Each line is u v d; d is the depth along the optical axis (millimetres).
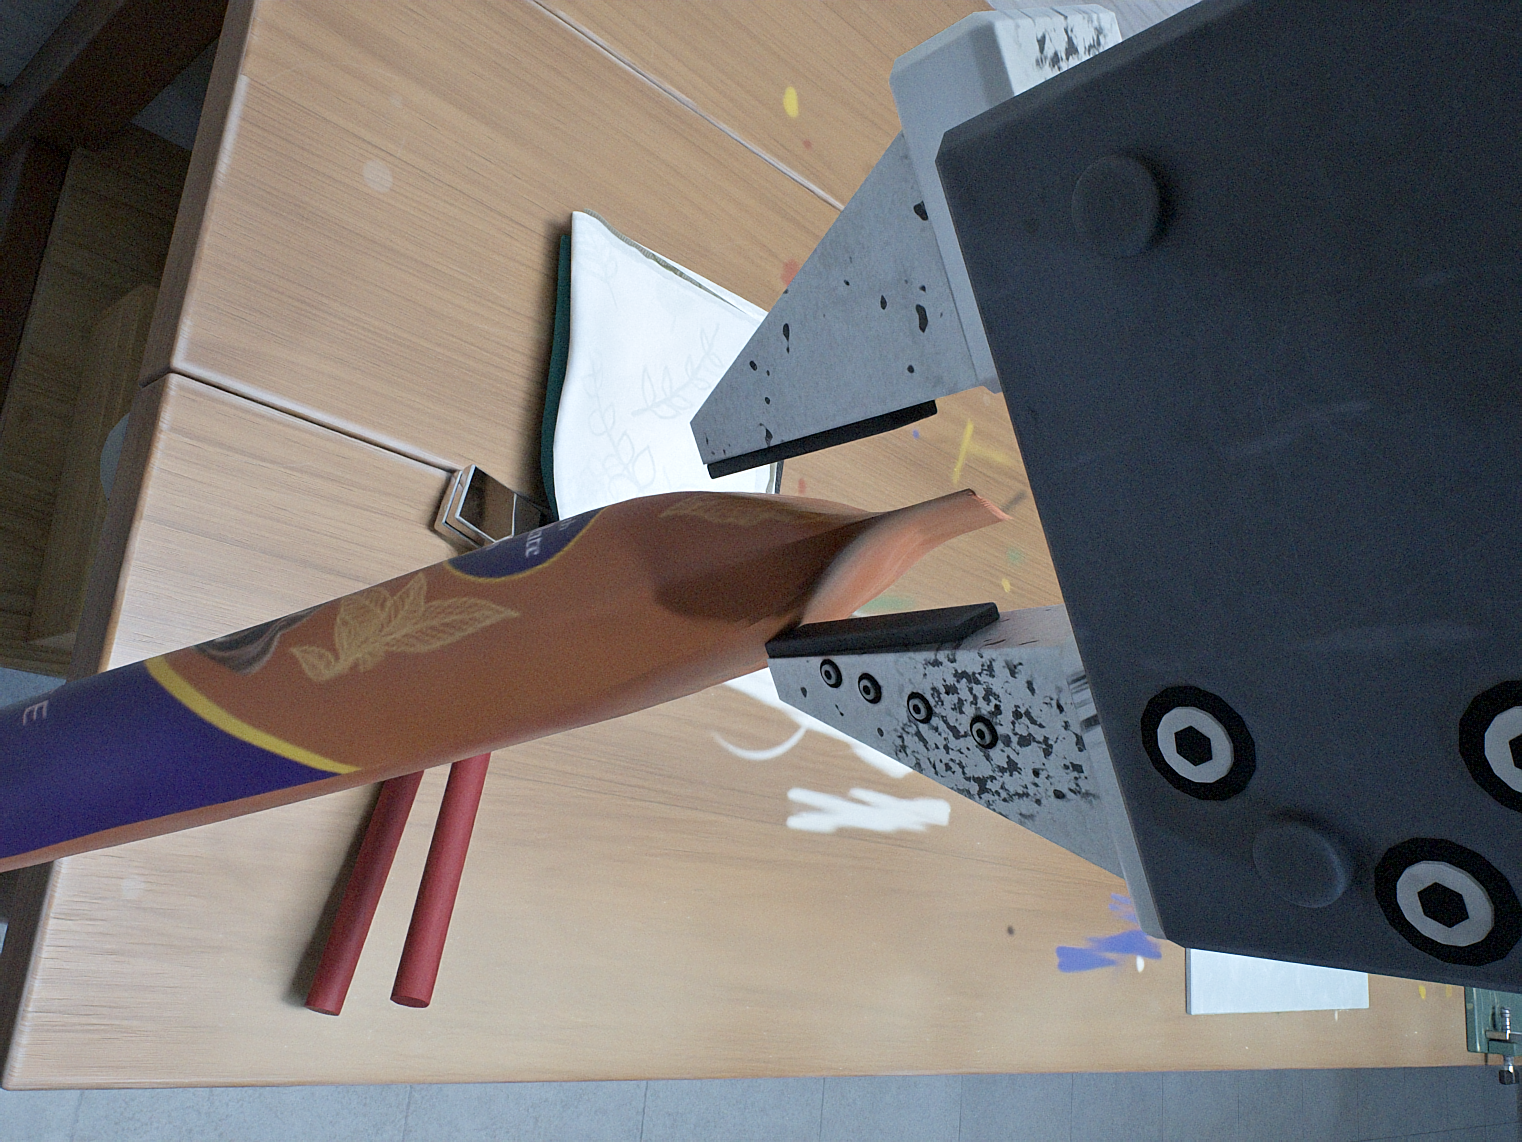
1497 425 67
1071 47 109
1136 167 75
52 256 985
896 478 742
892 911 694
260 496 465
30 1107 1088
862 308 125
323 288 493
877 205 119
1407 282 68
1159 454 82
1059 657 118
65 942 402
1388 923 80
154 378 460
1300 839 81
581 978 542
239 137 476
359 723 163
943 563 766
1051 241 82
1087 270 81
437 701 160
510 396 551
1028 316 85
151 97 937
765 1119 1699
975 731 131
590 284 557
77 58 900
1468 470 68
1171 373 79
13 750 176
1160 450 81
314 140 498
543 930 531
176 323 454
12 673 1117
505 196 562
